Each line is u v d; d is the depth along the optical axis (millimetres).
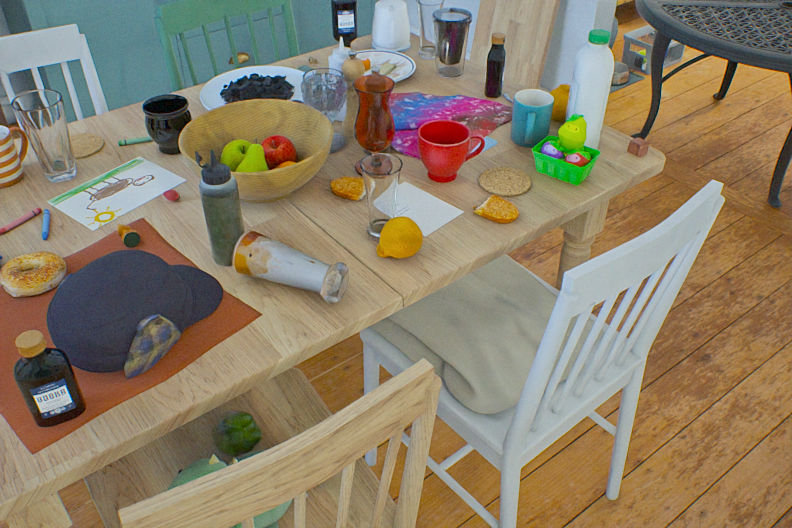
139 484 1229
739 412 1924
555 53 3035
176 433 1311
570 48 2962
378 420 840
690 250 1255
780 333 2154
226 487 744
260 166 1323
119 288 991
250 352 1058
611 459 1664
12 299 1148
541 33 2915
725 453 1824
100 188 1395
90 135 1545
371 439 850
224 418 1253
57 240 1269
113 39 2829
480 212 1314
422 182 1411
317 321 1109
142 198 1368
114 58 2868
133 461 1265
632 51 3546
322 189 1392
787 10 2601
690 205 1122
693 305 2250
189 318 1082
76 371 1030
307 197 1371
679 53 3652
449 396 1377
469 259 1225
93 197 1371
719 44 2366
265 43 3242
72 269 1206
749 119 3185
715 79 3498
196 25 1889
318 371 2041
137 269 1020
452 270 1203
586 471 1783
